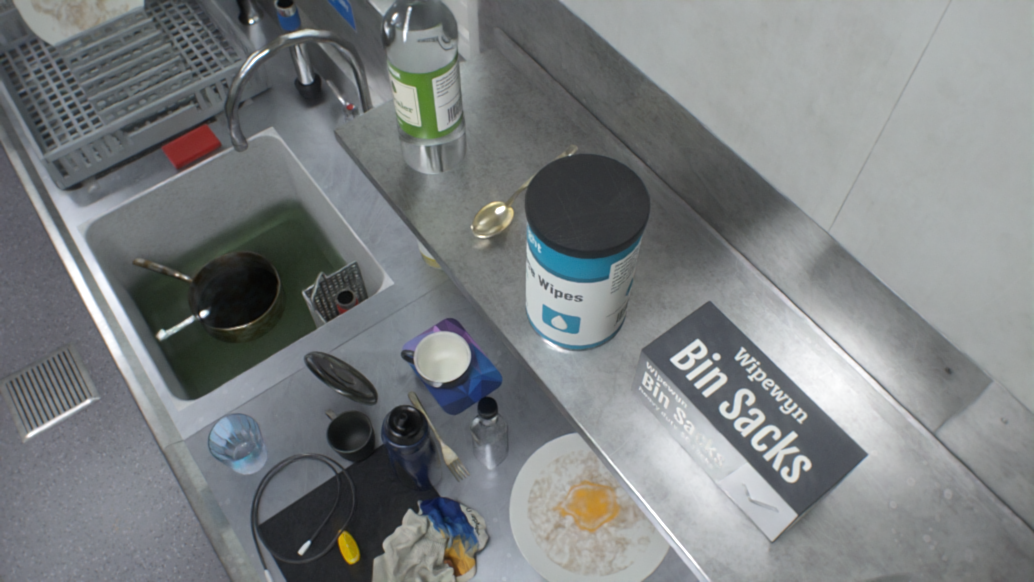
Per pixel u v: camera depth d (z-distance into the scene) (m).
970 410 0.735
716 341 0.784
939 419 0.776
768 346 0.881
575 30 0.952
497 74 1.098
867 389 0.832
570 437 1.416
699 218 0.933
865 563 0.762
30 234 2.797
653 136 0.933
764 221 0.844
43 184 1.747
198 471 1.410
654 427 0.835
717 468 0.781
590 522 1.349
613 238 0.728
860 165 0.697
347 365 1.357
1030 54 0.524
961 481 0.783
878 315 0.773
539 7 0.992
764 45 0.718
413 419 1.213
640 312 0.905
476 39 1.189
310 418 1.461
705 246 0.947
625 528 1.345
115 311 1.581
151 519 2.280
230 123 1.405
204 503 1.372
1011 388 0.685
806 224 0.792
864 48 0.631
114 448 2.390
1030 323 0.634
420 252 1.643
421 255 1.625
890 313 0.758
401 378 1.499
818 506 0.791
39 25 1.837
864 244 0.744
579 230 0.733
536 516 1.357
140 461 2.368
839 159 0.714
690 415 0.768
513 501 1.359
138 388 1.483
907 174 0.660
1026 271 0.613
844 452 0.724
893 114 0.641
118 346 1.529
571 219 0.739
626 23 0.869
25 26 1.938
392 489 1.387
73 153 1.689
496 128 1.048
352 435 1.428
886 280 0.744
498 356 1.520
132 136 1.747
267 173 1.909
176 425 1.457
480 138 1.040
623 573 1.302
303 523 1.359
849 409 0.842
